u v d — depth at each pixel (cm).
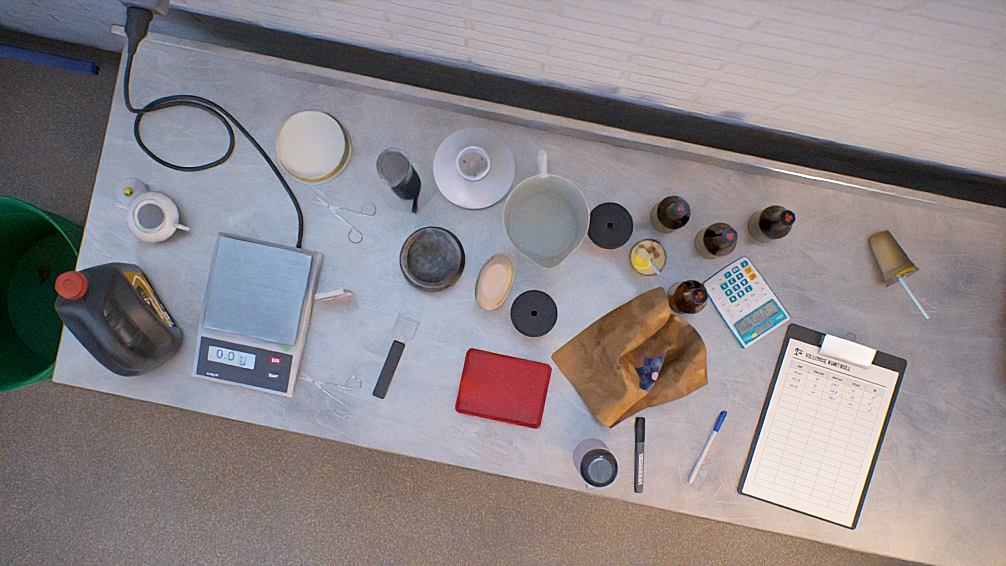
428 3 212.6
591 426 264.4
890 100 213.3
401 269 260.6
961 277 265.2
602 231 254.1
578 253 265.2
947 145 239.9
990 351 264.9
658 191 265.6
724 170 265.7
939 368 264.8
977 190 280.7
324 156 261.9
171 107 265.8
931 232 265.5
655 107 262.2
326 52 277.4
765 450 264.0
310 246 265.2
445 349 264.7
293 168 261.8
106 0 270.0
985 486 264.2
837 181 255.7
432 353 264.7
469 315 264.9
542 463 264.2
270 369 260.3
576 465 251.0
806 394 264.3
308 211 265.4
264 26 262.4
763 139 272.9
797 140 266.0
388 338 264.7
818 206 265.5
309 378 264.0
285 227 265.3
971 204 255.6
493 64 252.5
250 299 257.9
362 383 264.5
